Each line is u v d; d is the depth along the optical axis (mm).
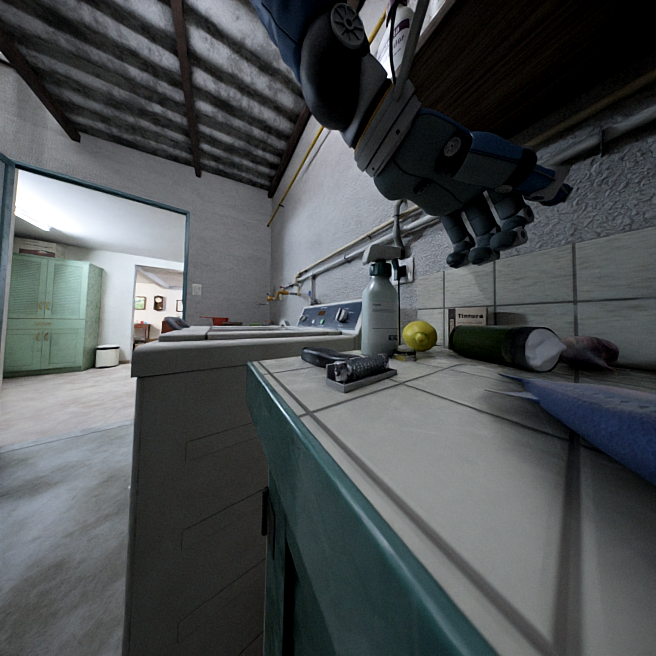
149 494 291
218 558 345
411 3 626
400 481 71
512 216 248
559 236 336
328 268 1011
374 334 323
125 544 712
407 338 394
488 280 413
